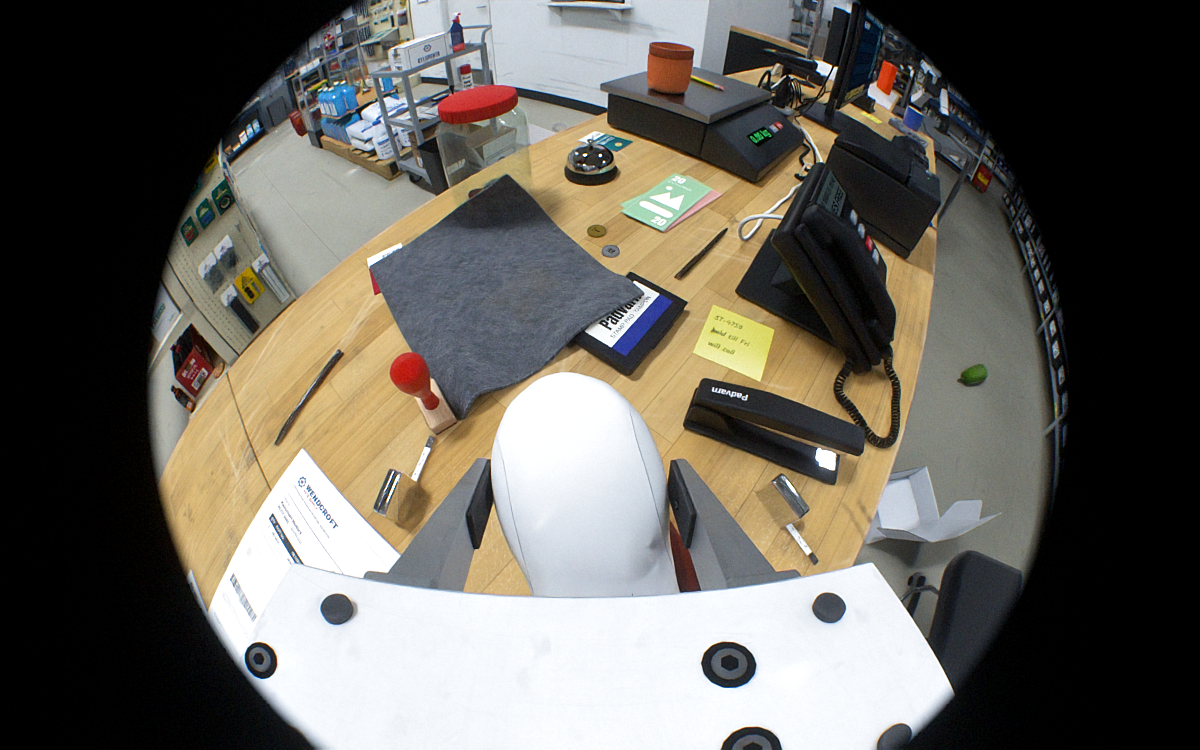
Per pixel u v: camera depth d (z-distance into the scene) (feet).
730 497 1.065
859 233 1.347
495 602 0.185
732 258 1.557
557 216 1.664
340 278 1.479
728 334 1.349
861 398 1.237
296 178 8.202
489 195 1.455
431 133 5.817
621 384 1.239
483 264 1.482
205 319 3.450
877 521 3.703
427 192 7.075
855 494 1.064
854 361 1.198
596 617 0.181
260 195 8.054
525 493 0.379
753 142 1.854
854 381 1.271
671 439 1.150
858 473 1.098
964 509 3.274
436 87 11.202
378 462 1.081
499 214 1.549
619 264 1.510
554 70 8.494
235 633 0.687
